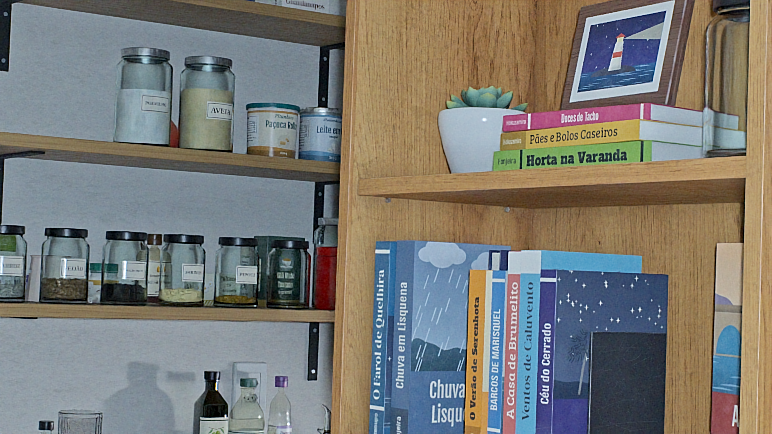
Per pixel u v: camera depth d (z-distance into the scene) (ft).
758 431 3.862
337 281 5.431
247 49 10.628
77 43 9.872
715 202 5.086
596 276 4.762
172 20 10.077
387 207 5.506
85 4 9.594
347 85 5.448
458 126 5.280
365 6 5.461
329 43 10.811
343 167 5.440
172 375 10.245
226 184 10.513
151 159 9.362
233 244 9.734
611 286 4.799
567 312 4.688
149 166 9.971
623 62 4.825
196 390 10.352
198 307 9.446
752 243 3.902
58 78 9.791
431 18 5.637
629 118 4.549
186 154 9.406
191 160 9.426
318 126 10.396
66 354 9.796
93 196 9.923
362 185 5.406
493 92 5.334
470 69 5.744
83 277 9.078
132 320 10.076
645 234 5.400
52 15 9.773
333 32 10.328
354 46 5.430
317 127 10.397
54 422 9.741
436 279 5.342
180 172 10.303
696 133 4.599
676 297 5.264
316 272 10.277
